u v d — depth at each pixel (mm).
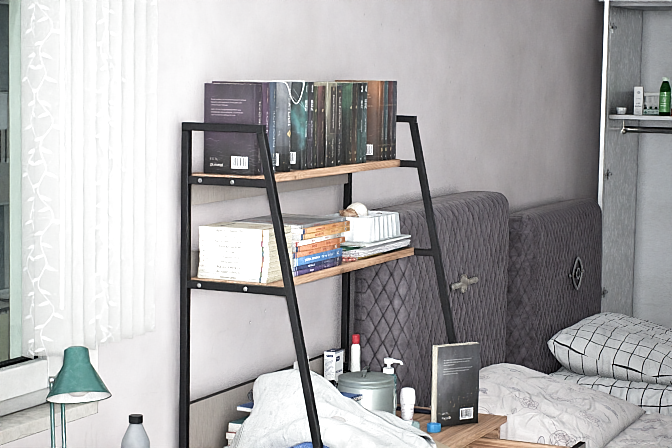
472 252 5540
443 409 4716
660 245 8016
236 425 4377
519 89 6556
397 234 4900
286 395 4219
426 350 5204
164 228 4119
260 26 4524
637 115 7454
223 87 4146
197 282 4154
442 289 4938
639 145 8018
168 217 4134
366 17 5166
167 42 4081
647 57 7966
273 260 4124
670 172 7966
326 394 4233
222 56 4339
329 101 4490
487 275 5686
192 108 4212
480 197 5688
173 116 4128
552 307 6462
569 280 6648
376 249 4728
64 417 3569
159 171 4081
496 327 5809
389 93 4887
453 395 4730
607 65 7221
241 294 4512
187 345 4187
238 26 4409
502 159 6418
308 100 4388
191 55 4192
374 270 5077
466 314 5507
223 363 4441
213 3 4279
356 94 4664
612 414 5313
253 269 4121
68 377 3241
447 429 4692
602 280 7568
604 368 6284
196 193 4192
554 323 6495
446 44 5804
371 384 4550
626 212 7886
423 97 5636
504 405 5127
